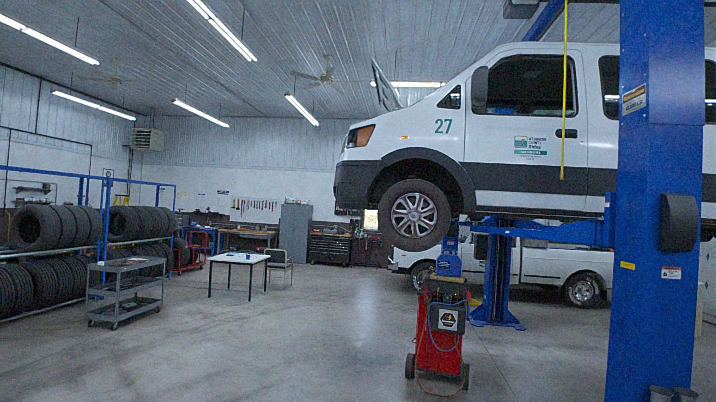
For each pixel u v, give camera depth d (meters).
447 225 3.217
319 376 3.618
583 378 3.836
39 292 4.529
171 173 11.692
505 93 4.816
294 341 4.517
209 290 6.254
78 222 5.051
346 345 4.491
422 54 6.137
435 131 3.236
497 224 5.522
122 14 5.210
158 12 5.144
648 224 2.080
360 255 10.762
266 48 6.241
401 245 3.257
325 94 8.704
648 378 2.051
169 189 11.684
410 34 5.454
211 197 11.471
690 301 2.033
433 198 3.234
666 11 2.093
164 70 7.537
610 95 4.599
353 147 3.437
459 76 3.291
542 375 3.883
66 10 5.135
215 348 4.131
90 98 9.655
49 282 4.626
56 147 8.721
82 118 9.446
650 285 2.067
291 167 11.127
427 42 5.681
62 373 3.249
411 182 3.266
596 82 3.119
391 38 5.624
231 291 6.808
